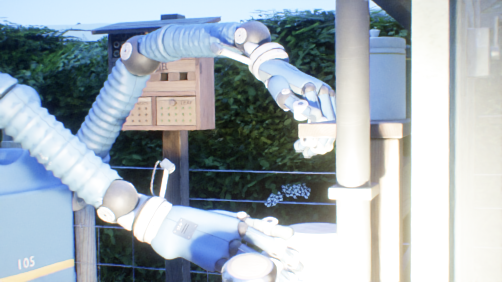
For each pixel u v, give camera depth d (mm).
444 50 858
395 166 916
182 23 2263
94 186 1264
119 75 1843
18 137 1243
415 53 870
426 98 869
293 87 1398
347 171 836
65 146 1252
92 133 1909
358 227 838
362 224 839
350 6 823
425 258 881
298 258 1256
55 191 1803
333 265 1296
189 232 1248
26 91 1765
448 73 860
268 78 1461
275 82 1416
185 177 2502
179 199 2472
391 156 917
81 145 1275
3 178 1713
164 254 1259
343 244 845
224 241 1217
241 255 1008
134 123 2369
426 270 881
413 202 882
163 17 2451
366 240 843
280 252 1228
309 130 947
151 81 2343
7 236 1667
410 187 1258
